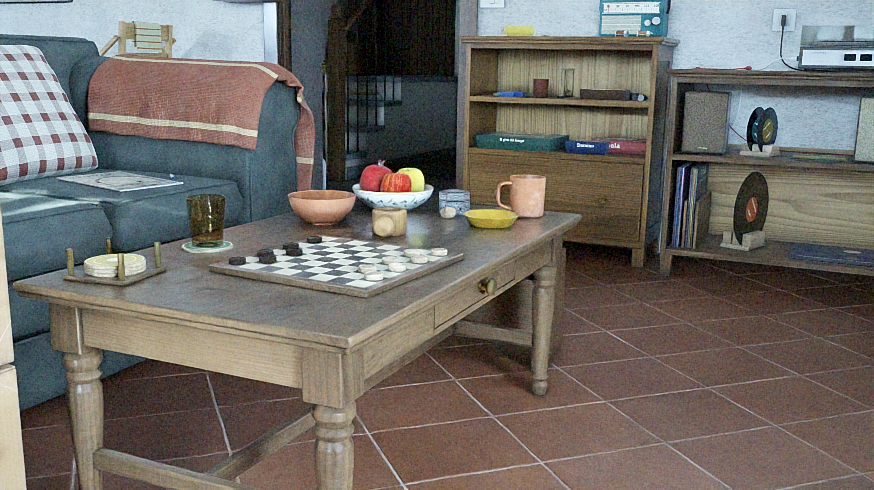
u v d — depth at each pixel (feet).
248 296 4.272
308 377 3.917
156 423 6.332
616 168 11.461
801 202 11.468
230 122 8.444
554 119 12.791
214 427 6.280
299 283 4.460
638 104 11.189
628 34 11.241
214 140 8.562
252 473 5.600
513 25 12.894
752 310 9.624
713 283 10.795
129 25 14.092
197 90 8.612
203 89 8.587
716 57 11.784
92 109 9.174
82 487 4.763
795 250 11.024
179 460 5.756
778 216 11.620
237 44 15.022
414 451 5.954
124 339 4.396
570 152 11.810
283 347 3.978
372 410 6.644
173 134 8.806
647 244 11.675
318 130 16.175
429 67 25.258
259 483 5.470
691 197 10.981
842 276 11.302
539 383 6.982
